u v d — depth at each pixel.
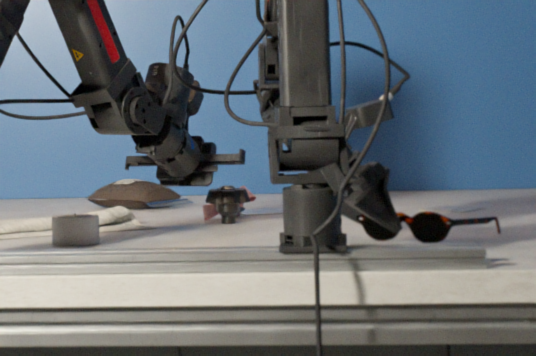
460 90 2.495
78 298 1.537
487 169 2.488
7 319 1.558
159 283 1.525
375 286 1.495
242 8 2.547
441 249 1.499
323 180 1.526
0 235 1.955
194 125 2.558
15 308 1.557
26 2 1.700
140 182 2.345
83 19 1.775
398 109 2.509
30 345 1.554
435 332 1.496
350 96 2.521
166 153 1.893
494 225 1.907
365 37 2.518
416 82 2.505
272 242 1.792
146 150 1.874
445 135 2.498
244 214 2.156
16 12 1.683
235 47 2.549
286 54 1.543
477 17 2.492
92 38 1.784
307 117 1.555
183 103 1.896
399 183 2.508
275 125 1.556
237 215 2.153
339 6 1.534
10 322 1.567
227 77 2.550
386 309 1.503
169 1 2.565
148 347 2.643
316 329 1.458
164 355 2.639
